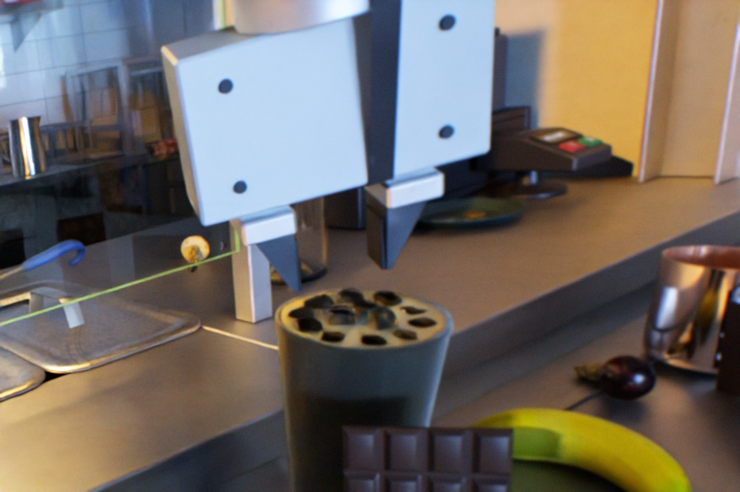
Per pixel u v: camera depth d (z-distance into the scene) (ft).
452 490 1.115
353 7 0.923
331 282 2.567
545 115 3.589
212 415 1.743
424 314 1.301
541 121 3.613
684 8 3.003
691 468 1.553
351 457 1.152
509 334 2.106
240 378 1.919
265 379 1.888
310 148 1.057
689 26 3.006
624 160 3.357
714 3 2.919
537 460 1.671
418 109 1.029
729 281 1.795
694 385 1.870
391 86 0.988
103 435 1.736
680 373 1.939
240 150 1.058
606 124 3.378
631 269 2.351
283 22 0.952
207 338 2.240
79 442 1.722
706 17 2.952
